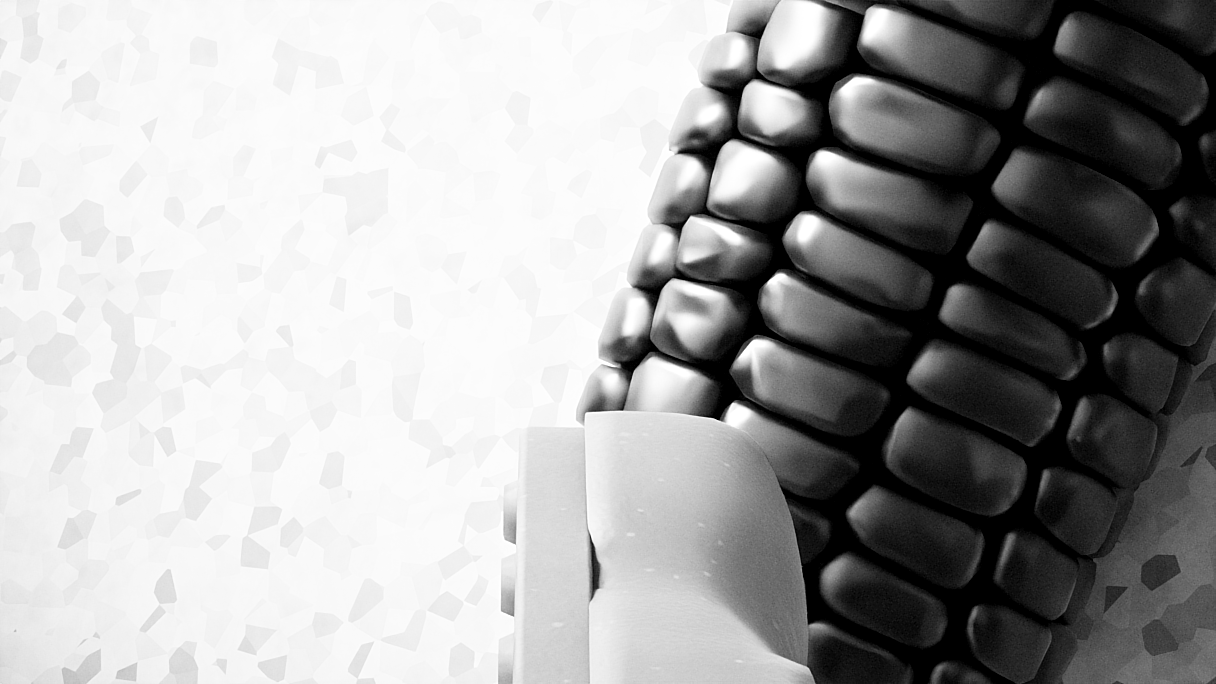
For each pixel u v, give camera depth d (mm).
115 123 322
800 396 238
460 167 305
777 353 239
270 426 306
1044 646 244
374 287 305
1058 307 239
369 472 301
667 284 248
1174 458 270
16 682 311
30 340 319
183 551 307
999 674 242
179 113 319
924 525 238
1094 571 251
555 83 303
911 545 238
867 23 243
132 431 312
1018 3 239
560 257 298
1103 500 244
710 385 242
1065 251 239
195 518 307
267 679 300
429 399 300
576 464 172
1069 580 244
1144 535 270
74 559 311
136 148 320
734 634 155
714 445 174
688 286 245
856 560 238
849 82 242
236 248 312
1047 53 241
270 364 308
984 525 244
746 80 250
